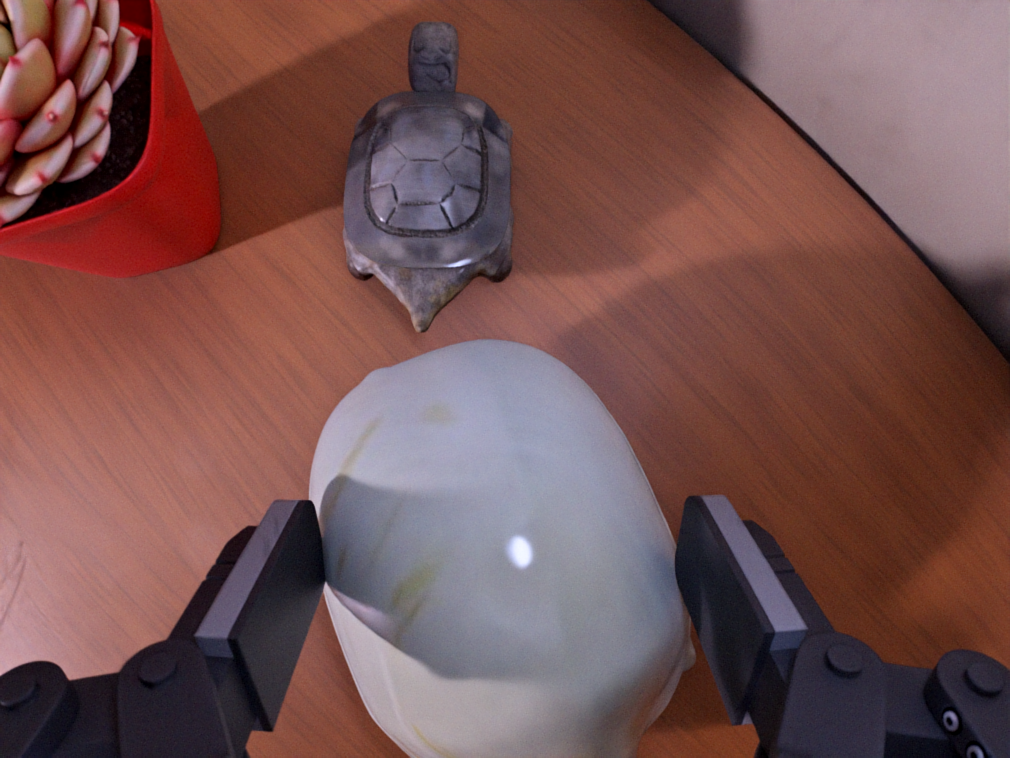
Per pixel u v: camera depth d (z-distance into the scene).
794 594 0.084
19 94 0.079
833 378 0.157
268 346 0.149
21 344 0.144
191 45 0.161
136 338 0.147
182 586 0.138
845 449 0.154
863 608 0.148
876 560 0.150
